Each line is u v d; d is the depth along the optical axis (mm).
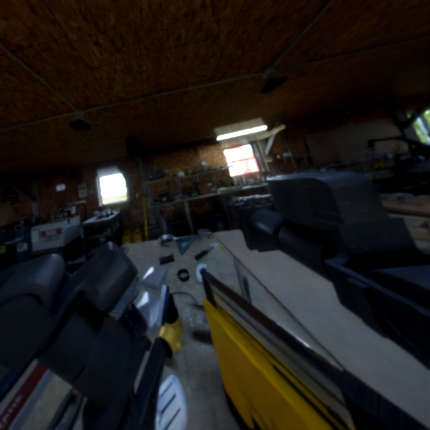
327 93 2176
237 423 231
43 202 3661
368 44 1259
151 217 3281
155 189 3435
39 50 782
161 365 147
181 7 714
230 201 2718
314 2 816
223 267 608
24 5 598
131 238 2911
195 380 289
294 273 492
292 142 3301
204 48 973
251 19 842
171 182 3425
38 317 111
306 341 315
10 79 919
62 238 2727
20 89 1010
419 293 66
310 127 3316
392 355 264
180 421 149
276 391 159
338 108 3133
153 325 399
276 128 2799
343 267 94
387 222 96
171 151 3548
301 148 3261
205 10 748
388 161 2834
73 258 2846
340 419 123
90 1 626
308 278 462
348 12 919
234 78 1348
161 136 2657
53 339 123
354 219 100
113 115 1596
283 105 2311
